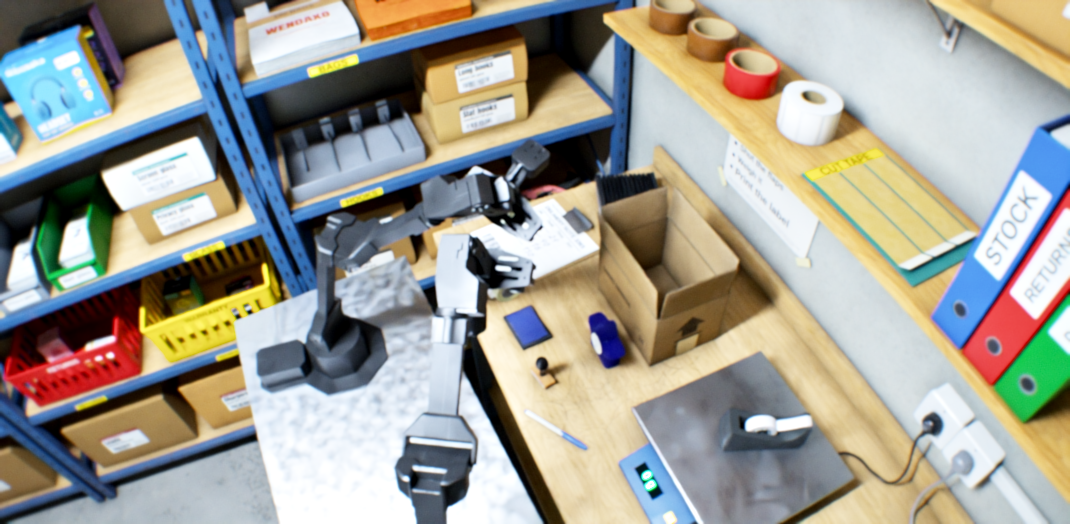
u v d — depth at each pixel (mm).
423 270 1961
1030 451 580
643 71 1635
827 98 915
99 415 1817
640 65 1638
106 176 1345
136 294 1962
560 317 1396
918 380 1023
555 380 1289
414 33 1384
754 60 1049
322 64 1325
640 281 1181
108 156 1372
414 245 2036
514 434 1940
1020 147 696
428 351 1437
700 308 1214
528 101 1839
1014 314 573
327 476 1239
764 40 1138
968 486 896
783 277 1350
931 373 986
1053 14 436
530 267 984
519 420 1233
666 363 1301
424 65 1564
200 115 1456
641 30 1194
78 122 1239
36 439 1683
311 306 1543
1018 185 526
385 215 1793
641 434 1197
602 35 1781
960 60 742
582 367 1307
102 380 1692
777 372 1204
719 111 998
